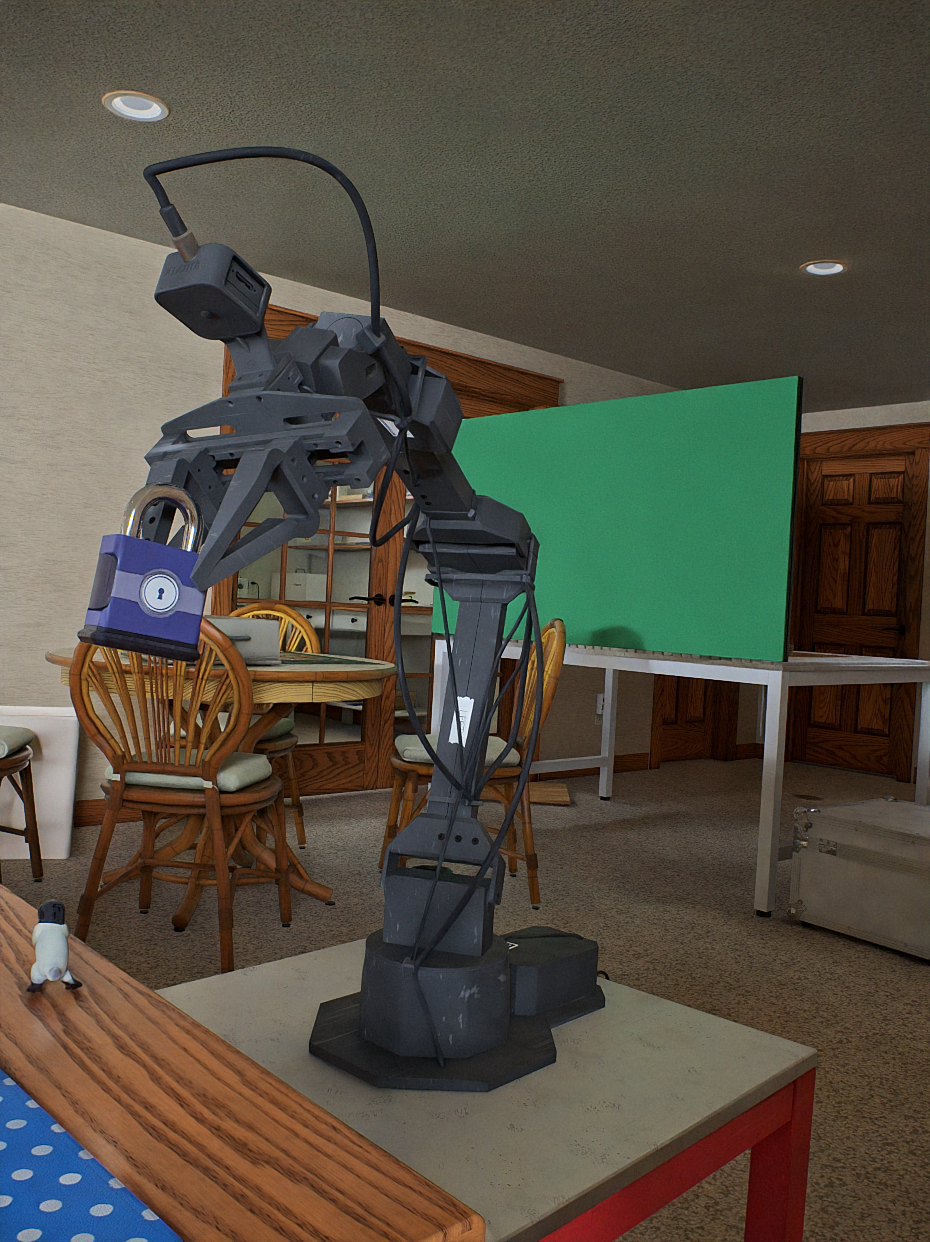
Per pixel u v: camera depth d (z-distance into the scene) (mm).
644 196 3512
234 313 562
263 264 4463
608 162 3256
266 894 3376
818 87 2704
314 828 4378
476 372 5403
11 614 3952
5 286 3873
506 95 2854
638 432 3798
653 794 5623
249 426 604
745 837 4634
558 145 3154
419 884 899
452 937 891
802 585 7169
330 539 5027
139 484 4263
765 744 3410
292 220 3914
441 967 853
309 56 2692
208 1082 507
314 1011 956
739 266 4166
